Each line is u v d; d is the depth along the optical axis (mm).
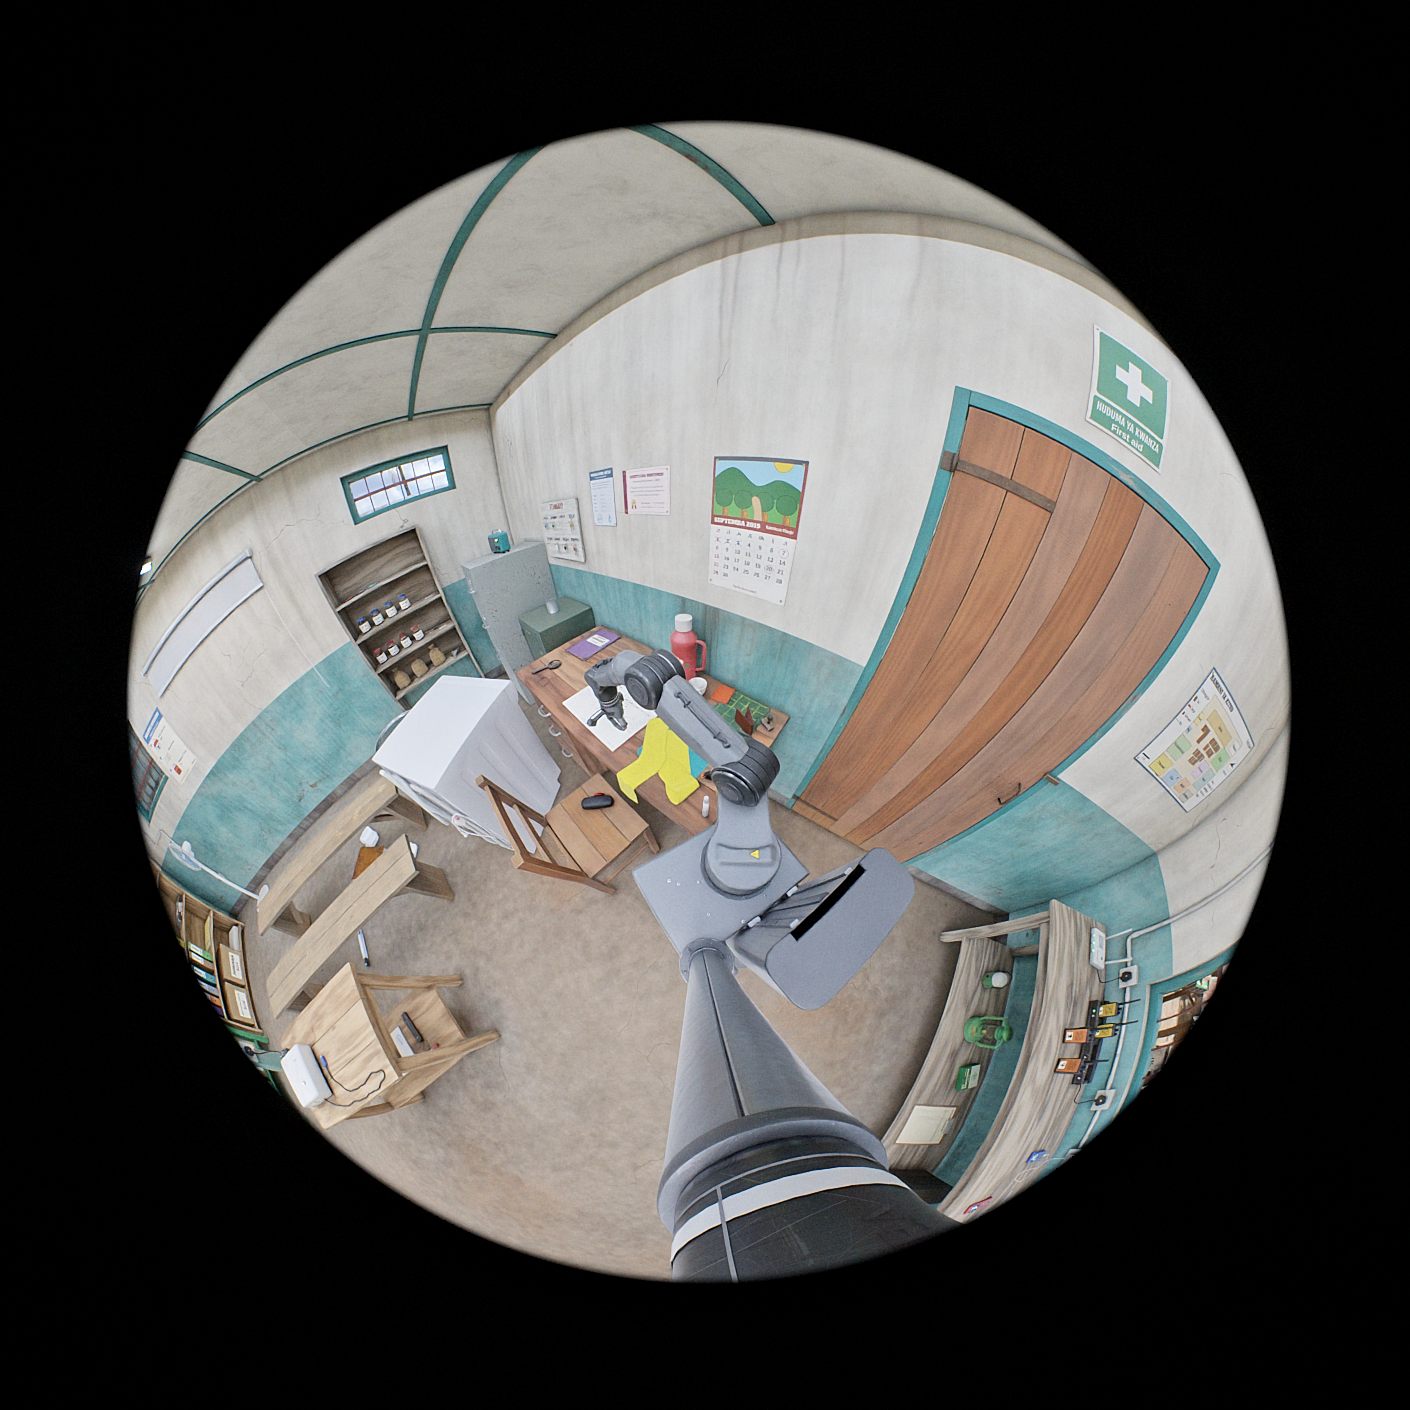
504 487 1530
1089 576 239
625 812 1136
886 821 1157
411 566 1227
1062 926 318
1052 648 390
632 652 502
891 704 847
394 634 1355
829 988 155
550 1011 683
